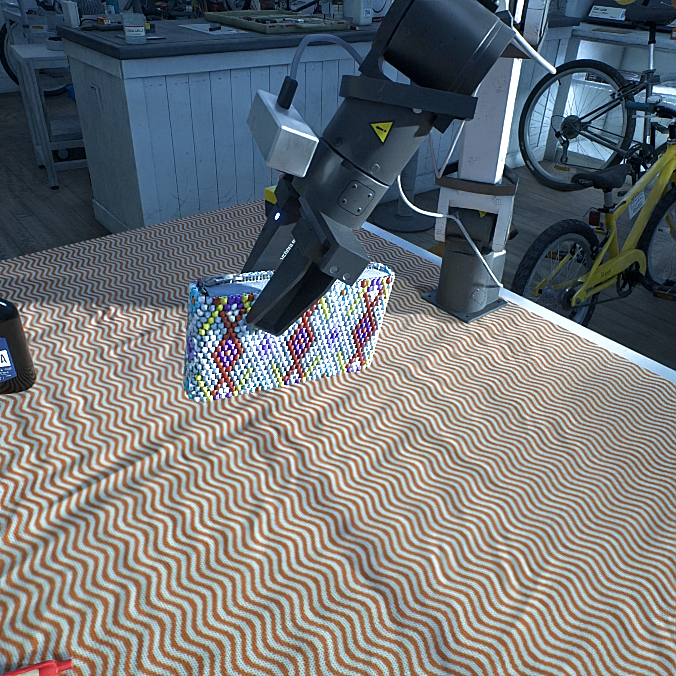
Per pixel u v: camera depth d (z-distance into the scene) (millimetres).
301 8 5481
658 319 2461
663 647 457
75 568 496
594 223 2136
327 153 396
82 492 563
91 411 658
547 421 671
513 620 471
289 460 607
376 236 1074
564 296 2009
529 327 835
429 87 384
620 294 2248
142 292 878
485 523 550
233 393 477
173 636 451
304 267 392
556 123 4127
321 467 600
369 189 401
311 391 700
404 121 380
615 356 783
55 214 3137
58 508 546
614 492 587
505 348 790
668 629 470
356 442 632
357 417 665
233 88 2582
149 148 2464
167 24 2780
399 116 378
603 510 567
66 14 2580
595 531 546
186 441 624
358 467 602
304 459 609
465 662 442
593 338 823
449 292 847
